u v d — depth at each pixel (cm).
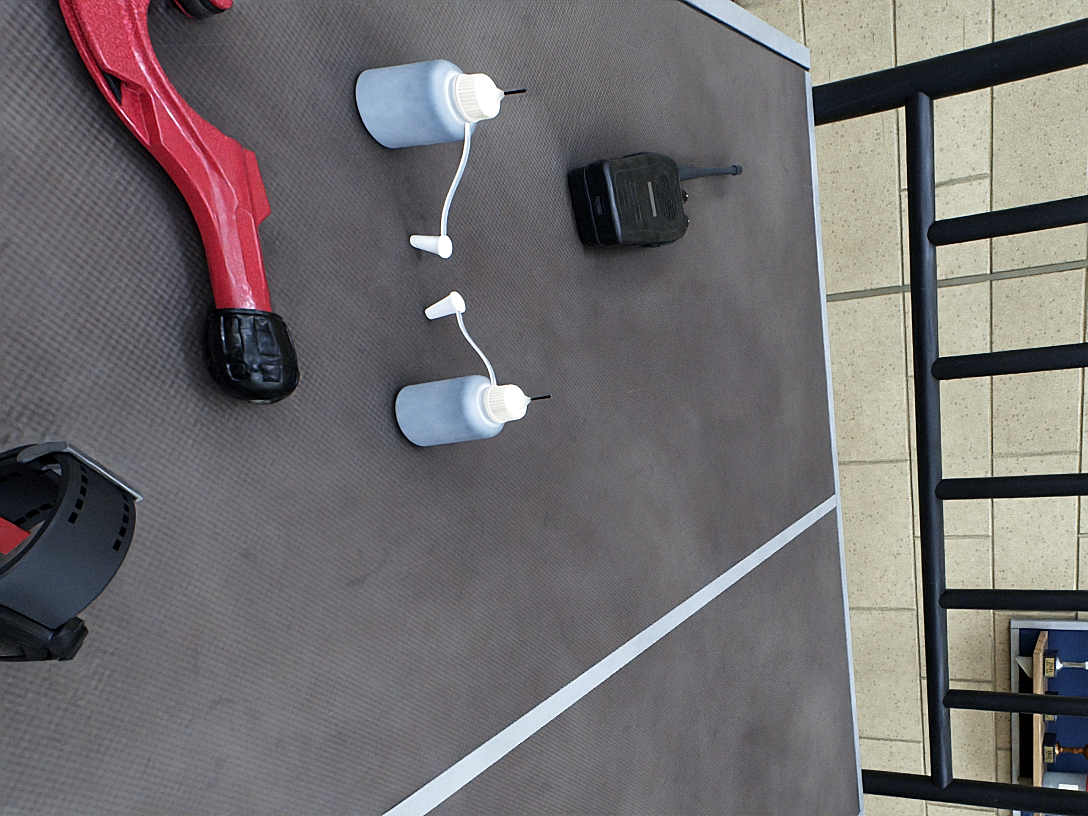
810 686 112.5
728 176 85.0
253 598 41.8
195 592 39.4
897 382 248.1
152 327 37.5
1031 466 242.7
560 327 62.1
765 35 91.1
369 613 47.9
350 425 46.4
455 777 54.3
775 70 94.0
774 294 96.4
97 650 36.0
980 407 242.1
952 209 227.6
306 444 44.1
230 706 41.1
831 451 115.9
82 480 29.6
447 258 52.2
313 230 44.2
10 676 33.6
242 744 41.7
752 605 94.6
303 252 43.7
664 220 67.9
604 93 66.0
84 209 35.4
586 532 65.9
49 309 34.4
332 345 45.2
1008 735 274.4
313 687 44.9
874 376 249.9
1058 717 264.4
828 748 120.1
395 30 48.5
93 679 36.0
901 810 299.4
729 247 85.9
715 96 82.0
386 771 49.5
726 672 89.3
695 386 80.7
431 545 51.8
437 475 52.0
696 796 84.4
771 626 99.7
